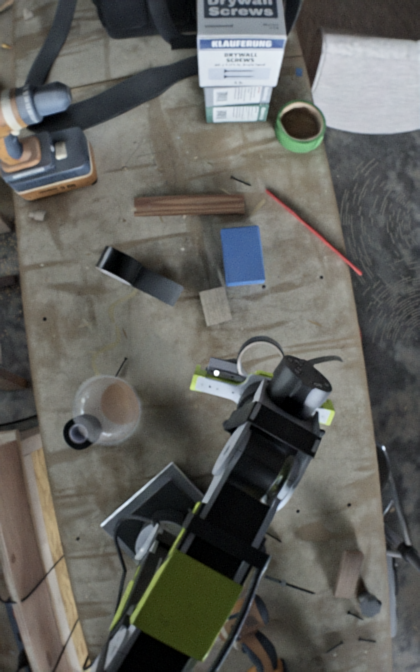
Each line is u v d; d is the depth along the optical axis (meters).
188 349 0.795
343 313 0.797
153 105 0.811
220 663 0.331
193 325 0.797
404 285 1.754
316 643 0.775
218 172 0.806
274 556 0.782
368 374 1.742
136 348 0.795
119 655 0.323
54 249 0.801
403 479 1.727
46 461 0.788
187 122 0.810
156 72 0.812
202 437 0.790
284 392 0.448
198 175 0.806
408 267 1.757
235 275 0.775
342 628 0.777
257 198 0.805
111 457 0.788
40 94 0.551
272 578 0.771
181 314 0.797
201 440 0.790
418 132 1.778
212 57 0.611
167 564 0.362
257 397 0.442
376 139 1.776
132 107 0.810
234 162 0.807
